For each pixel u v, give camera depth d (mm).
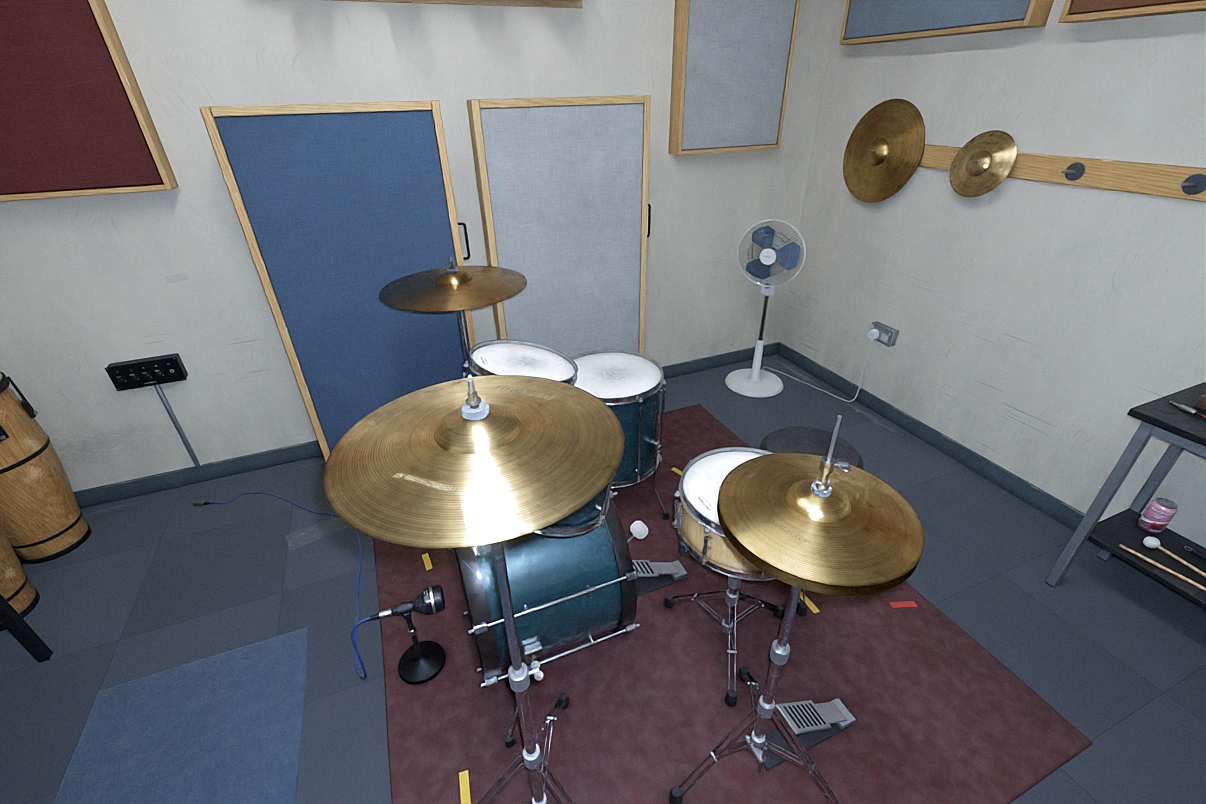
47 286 2002
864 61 2593
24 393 2130
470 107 2078
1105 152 1833
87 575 2066
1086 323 1989
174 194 2019
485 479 646
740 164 2878
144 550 2174
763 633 1785
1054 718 1530
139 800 1395
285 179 1940
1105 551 2023
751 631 1793
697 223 2947
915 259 2569
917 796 1369
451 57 2152
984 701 1576
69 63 1694
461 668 1697
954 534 2168
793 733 1307
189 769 1457
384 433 744
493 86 2257
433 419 761
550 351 1717
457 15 2095
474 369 1494
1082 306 1989
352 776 1439
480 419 712
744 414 2990
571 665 1699
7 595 1844
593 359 2225
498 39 2185
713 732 1514
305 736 1531
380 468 675
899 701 1580
